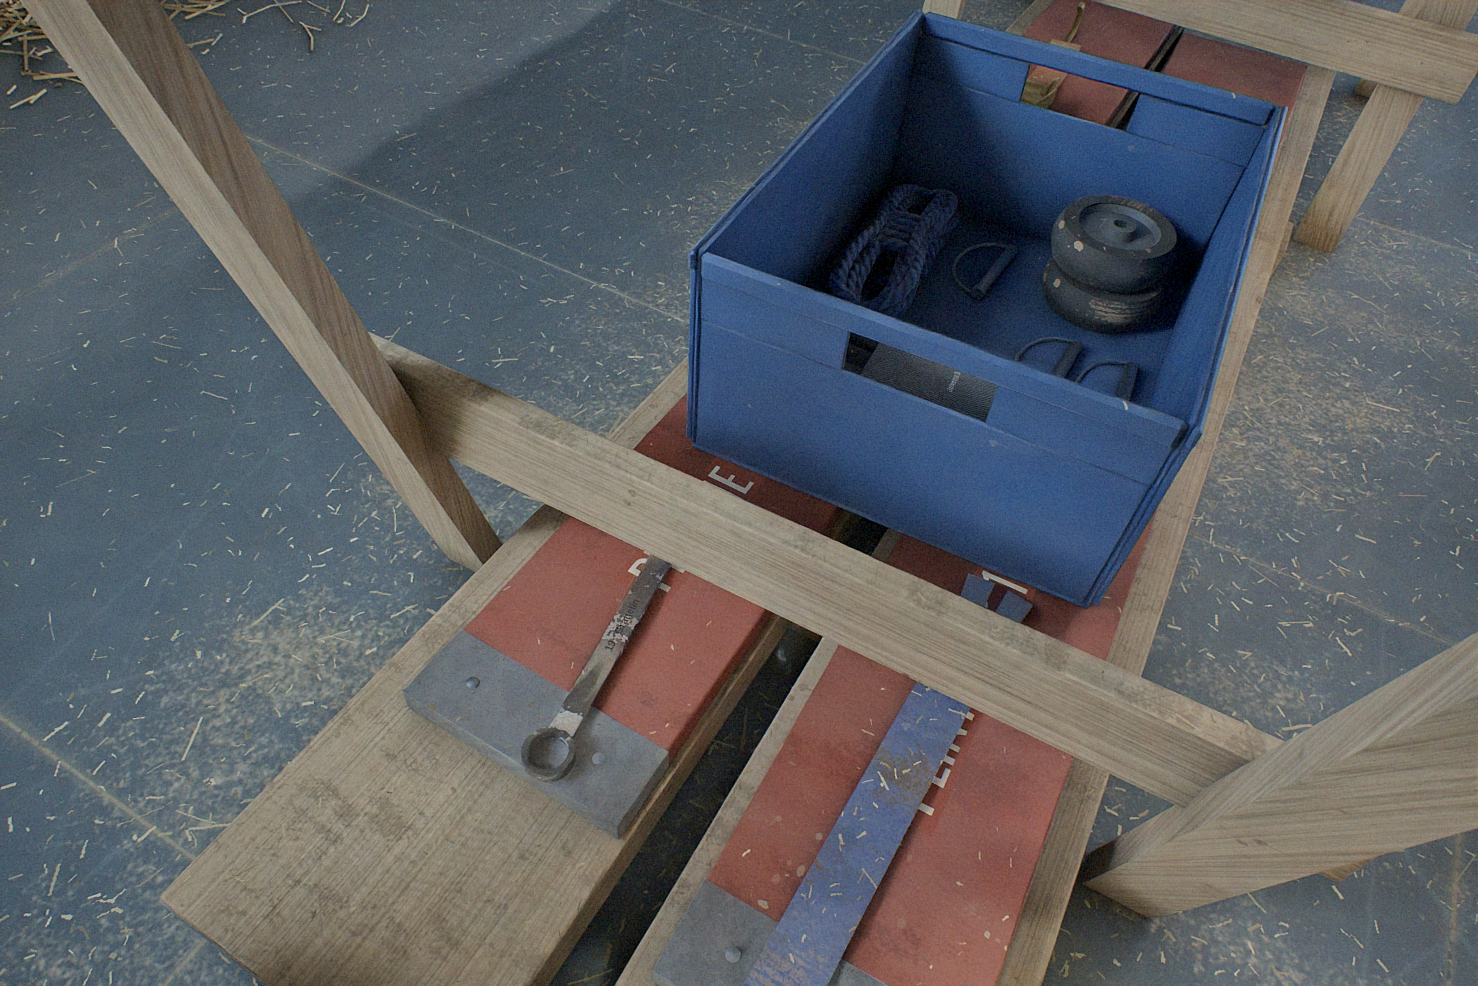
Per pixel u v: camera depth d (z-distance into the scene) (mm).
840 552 482
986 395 685
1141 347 797
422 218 1033
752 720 673
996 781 548
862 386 585
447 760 560
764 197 632
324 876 514
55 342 878
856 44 1359
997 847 523
